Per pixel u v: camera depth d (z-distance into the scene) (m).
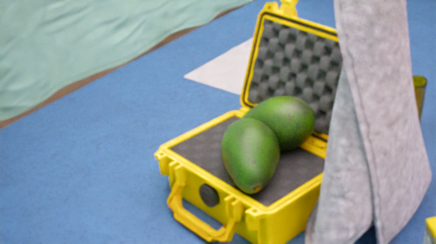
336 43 0.799
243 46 1.278
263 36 0.881
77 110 1.093
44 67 1.120
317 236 0.696
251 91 0.904
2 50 1.034
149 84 1.161
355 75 0.623
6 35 1.032
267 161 0.727
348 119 0.651
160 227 0.805
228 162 0.738
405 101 0.659
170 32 1.364
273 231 0.734
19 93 1.084
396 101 0.646
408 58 0.647
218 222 0.806
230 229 0.747
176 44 1.314
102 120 1.056
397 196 0.708
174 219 0.817
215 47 1.287
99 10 1.176
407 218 0.743
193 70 1.199
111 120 1.054
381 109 0.640
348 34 0.612
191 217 0.792
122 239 0.789
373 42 0.611
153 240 0.784
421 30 1.299
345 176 0.666
